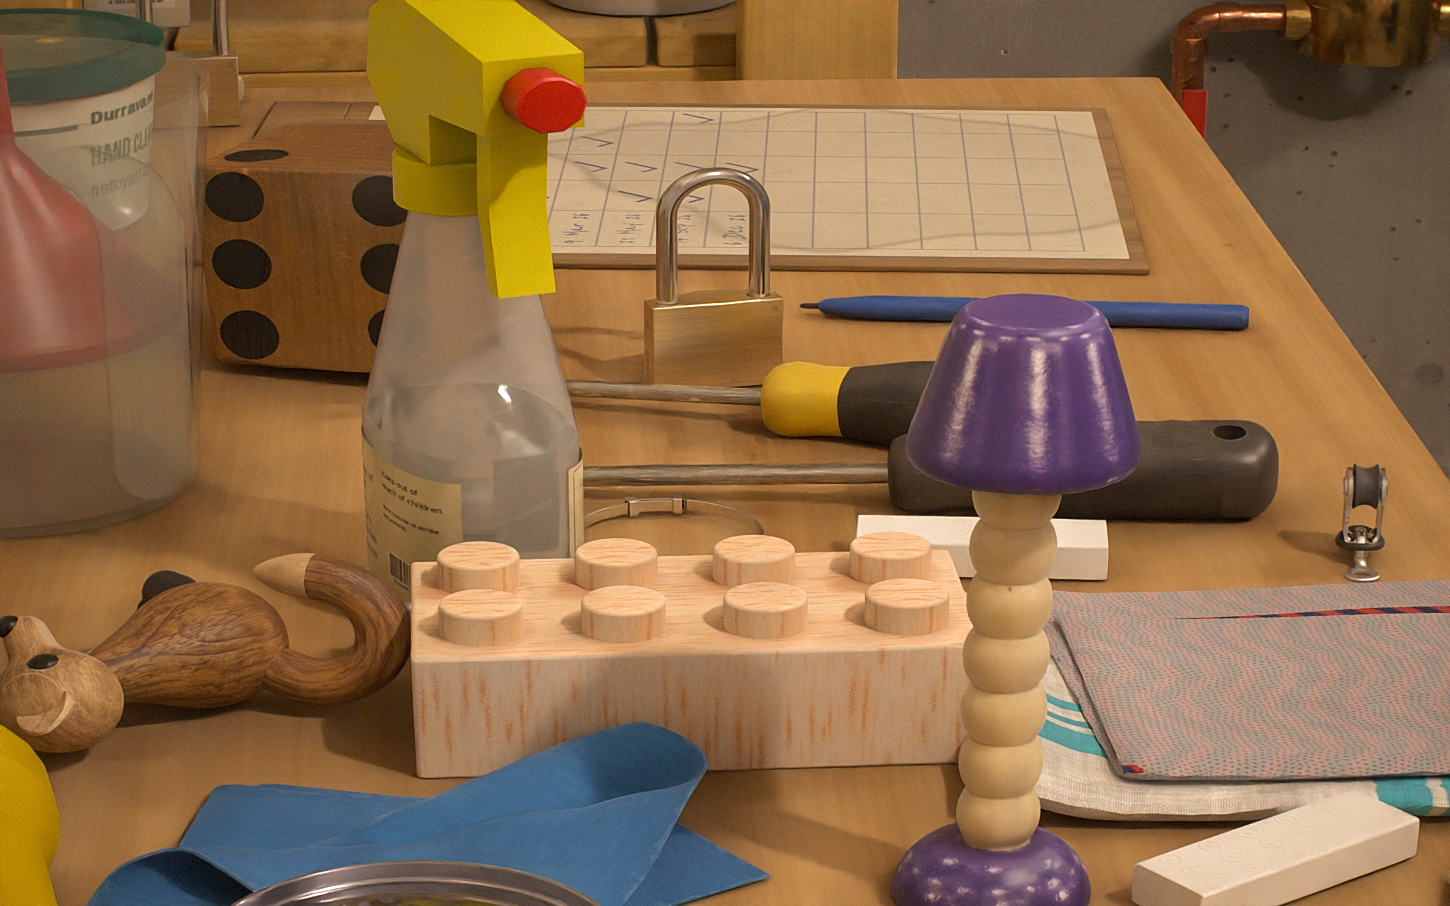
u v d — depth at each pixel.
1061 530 0.983
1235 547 1.002
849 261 1.248
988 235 1.276
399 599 0.878
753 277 1.116
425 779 0.858
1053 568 0.975
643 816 0.806
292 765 0.865
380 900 0.687
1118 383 0.736
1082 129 1.415
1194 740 0.858
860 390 1.069
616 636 0.851
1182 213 1.315
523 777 0.828
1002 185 1.338
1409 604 0.953
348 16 1.610
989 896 0.780
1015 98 1.473
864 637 0.856
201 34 1.579
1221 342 1.174
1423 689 0.891
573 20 1.602
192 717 0.891
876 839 0.829
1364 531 0.988
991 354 0.726
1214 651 0.914
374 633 0.874
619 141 1.395
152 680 0.869
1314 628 0.929
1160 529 1.015
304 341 1.124
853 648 0.850
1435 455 2.720
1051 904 0.783
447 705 0.849
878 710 0.858
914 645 0.852
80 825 0.833
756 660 0.849
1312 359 1.158
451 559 0.880
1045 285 1.231
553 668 0.846
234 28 1.589
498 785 0.826
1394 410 1.111
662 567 0.897
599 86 1.489
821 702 0.856
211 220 1.116
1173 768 0.842
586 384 1.103
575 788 0.829
